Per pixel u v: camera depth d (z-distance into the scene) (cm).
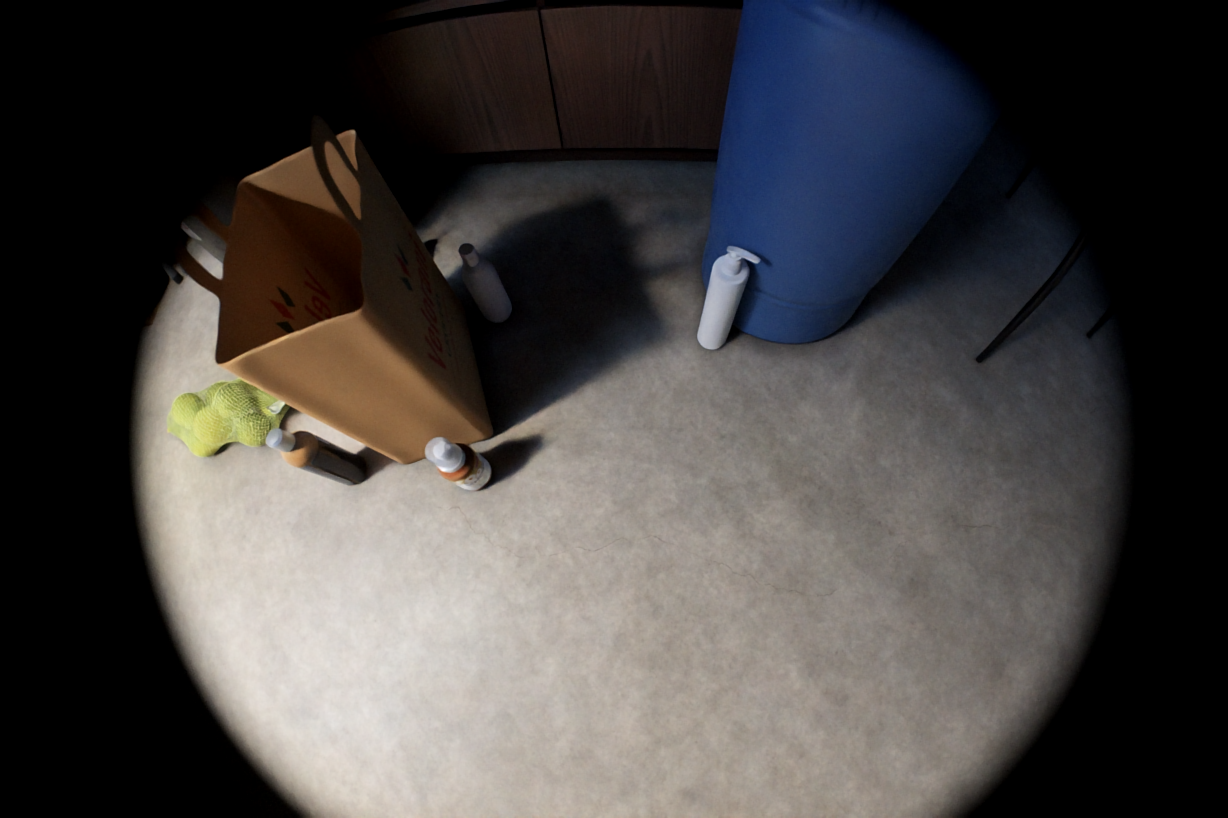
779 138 49.6
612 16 69.3
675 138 94.1
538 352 89.0
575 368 87.8
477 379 84.2
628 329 90.3
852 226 55.6
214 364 90.2
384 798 64.0
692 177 103.3
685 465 81.3
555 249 97.0
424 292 66.0
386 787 64.6
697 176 103.4
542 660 71.3
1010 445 81.4
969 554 75.1
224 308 44.3
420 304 61.8
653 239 97.4
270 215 57.0
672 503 79.1
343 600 74.4
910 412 83.8
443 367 64.9
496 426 84.2
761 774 65.2
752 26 43.5
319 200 58.6
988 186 103.6
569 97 85.0
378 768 65.6
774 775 65.1
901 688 68.6
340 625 73.0
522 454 82.4
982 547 75.4
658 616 73.3
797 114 45.6
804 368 87.0
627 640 72.2
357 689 69.7
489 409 85.3
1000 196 102.5
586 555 76.5
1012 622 71.0
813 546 76.4
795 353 88.1
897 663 69.9
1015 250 96.7
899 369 86.7
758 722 67.8
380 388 56.5
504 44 73.8
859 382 85.9
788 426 83.3
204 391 81.2
